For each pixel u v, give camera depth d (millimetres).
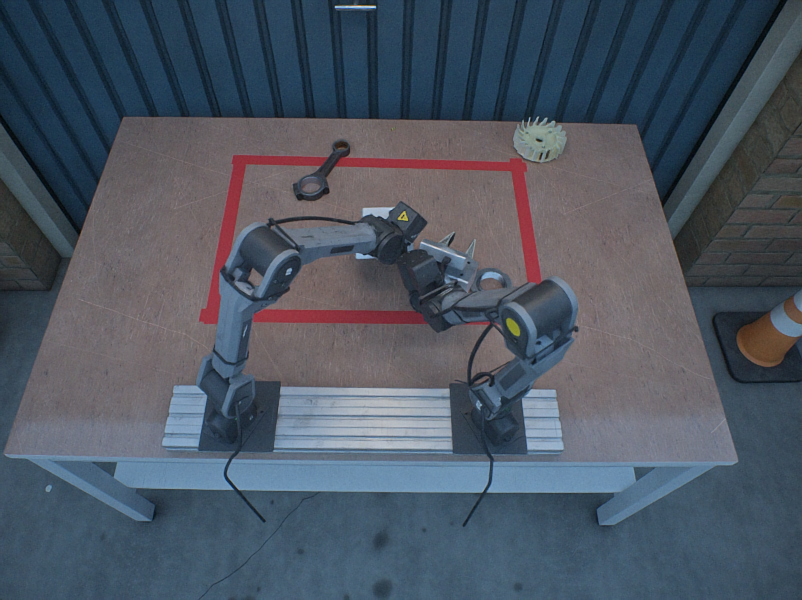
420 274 1016
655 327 1272
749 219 1831
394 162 1519
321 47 1554
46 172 1927
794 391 1954
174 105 1706
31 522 1693
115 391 1173
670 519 1730
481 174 1502
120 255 1350
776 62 1510
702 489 1778
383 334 1252
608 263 1360
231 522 1707
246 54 1567
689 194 1952
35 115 1723
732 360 1989
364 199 1451
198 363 1209
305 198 1439
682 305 1303
